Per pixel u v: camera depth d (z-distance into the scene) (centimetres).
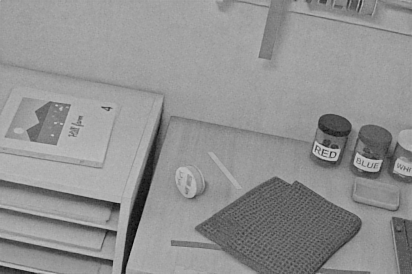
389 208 157.7
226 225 144.7
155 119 163.1
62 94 165.2
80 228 156.3
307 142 174.6
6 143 147.5
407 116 169.6
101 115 160.6
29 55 171.2
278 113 172.4
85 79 172.9
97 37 167.4
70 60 170.9
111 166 147.3
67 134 153.1
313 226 146.7
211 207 150.2
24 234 152.3
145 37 166.3
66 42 168.7
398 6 155.8
